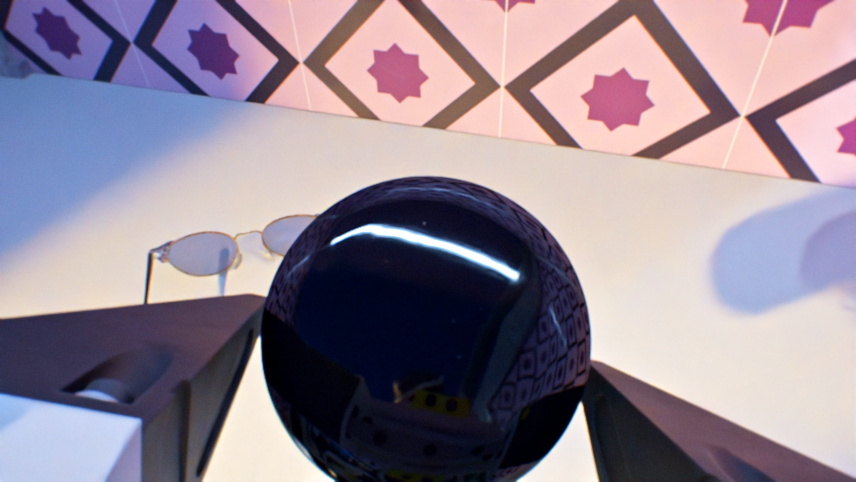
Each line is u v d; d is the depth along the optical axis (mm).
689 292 434
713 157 531
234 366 105
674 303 427
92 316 88
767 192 510
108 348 77
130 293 456
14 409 56
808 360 389
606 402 115
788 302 424
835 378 378
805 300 424
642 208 502
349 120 618
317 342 106
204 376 80
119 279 467
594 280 446
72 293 458
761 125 498
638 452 98
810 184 516
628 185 525
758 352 395
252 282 459
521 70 531
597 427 117
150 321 92
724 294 432
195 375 75
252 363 405
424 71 561
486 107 567
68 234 507
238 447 361
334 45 572
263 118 628
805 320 412
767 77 471
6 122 644
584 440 355
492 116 572
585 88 524
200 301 108
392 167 557
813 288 432
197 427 82
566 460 347
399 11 528
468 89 560
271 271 466
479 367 103
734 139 514
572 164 549
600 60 503
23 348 72
